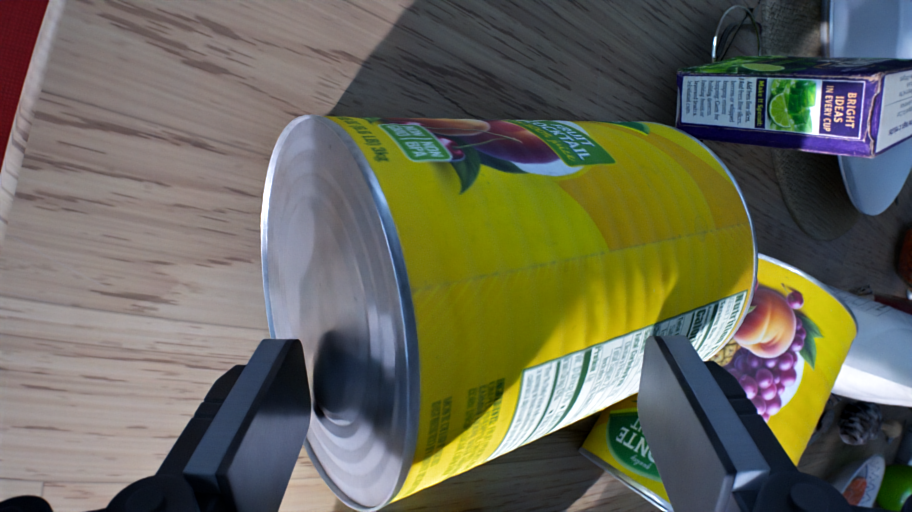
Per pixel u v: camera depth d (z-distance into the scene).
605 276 0.096
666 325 0.109
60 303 0.108
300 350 0.106
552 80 0.180
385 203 0.077
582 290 0.093
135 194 0.114
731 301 0.125
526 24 0.170
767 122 0.174
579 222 0.096
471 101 0.162
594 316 0.095
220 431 0.079
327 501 0.157
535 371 0.088
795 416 0.180
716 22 0.233
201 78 0.118
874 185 0.343
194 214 0.122
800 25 0.276
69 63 0.102
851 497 0.516
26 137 0.100
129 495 0.066
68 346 0.110
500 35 0.165
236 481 0.074
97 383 0.115
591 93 0.193
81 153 0.106
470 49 0.159
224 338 0.131
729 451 0.073
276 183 0.119
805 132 0.165
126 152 0.112
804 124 0.164
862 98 0.148
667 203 0.113
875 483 0.565
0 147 0.294
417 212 0.079
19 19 0.288
